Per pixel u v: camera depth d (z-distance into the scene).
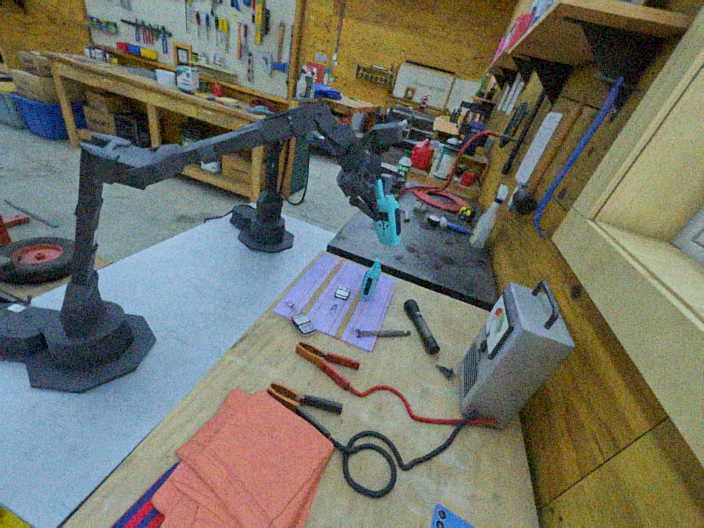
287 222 1.323
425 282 1.018
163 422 0.475
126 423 0.539
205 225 1.151
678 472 0.327
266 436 0.458
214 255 1.007
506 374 0.527
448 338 0.791
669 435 0.349
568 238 0.696
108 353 0.602
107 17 3.106
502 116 2.462
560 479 0.484
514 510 0.482
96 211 0.483
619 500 0.378
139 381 0.606
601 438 0.437
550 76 1.201
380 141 0.514
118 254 2.101
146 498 0.393
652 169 0.585
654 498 0.340
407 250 1.163
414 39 7.113
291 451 0.448
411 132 7.981
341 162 0.548
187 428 0.475
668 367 0.360
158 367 0.639
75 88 3.477
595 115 0.830
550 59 1.150
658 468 0.348
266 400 0.509
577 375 0.532
